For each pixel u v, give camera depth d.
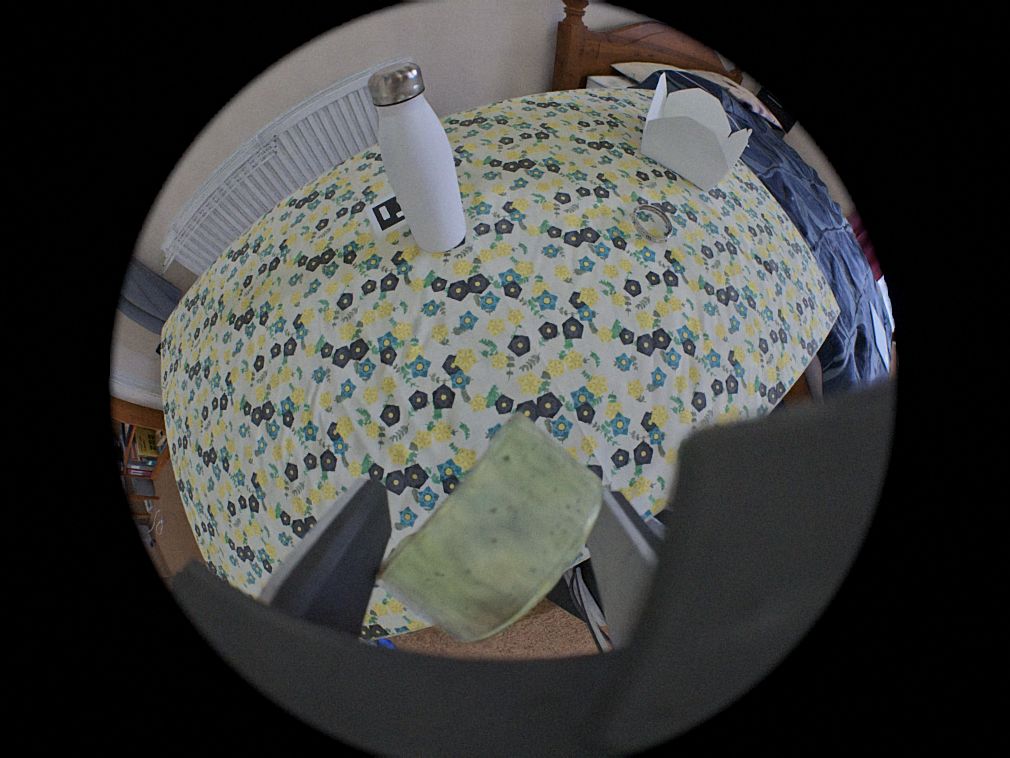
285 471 0.338
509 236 0.389
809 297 0.378
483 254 0.384
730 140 0.357
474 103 0.883
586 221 0.393
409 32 0.415
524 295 0.373
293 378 0.360
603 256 0.383
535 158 0.418
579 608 0.336
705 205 0.405
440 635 0.905
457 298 0.374
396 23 0.341
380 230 0.395
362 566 0.062
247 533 0.320
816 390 0.663
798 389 0.708
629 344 0.362
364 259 0.387
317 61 0.353
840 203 0.812
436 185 0.265
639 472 0.335
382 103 0.160
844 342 0.504
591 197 0.402
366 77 0.483
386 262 0.385
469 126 0.438
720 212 0.404
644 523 0.068
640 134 0.438
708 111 0.347
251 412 0.352
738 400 0.347
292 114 0.457
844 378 0.503
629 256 0.383
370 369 0.360
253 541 0.318
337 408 0.352
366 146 0.754
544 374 0.356
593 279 0.377
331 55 0.362
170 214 0.402
